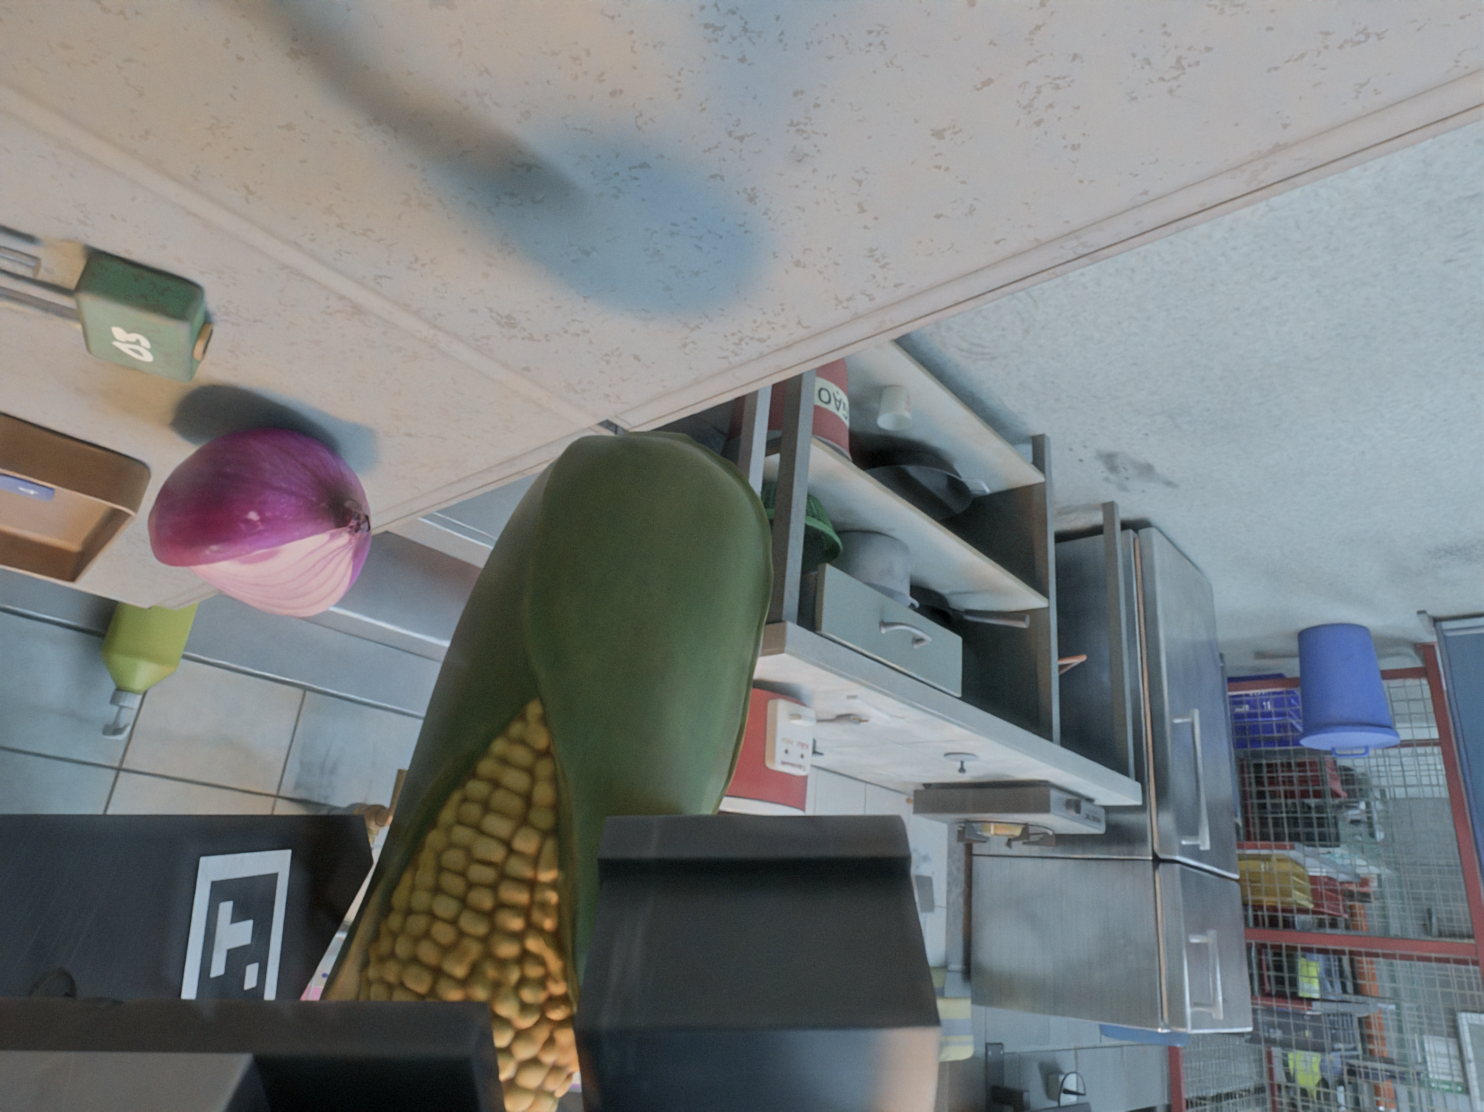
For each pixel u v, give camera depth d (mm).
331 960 1095
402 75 184
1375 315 1737
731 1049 62
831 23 164
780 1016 62
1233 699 3725
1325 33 155
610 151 197
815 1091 64
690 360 269
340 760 1363
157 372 275
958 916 2543
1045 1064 2754
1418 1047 5277
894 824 77
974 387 2111
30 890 89
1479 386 1902
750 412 1427
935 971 2392
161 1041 57
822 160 194
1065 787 2136
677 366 272
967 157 189
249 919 127
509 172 206
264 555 328
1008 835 2251
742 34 168
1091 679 2545
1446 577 2789
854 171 196
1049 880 2427
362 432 332
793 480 1451
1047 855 2455
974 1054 2483
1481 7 148
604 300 246
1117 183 191
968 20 160
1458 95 166
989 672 2152
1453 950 2988
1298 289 1695
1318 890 3893
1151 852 2287
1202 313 1788
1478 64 157
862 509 1720
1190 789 2397
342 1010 59
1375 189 1461
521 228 223
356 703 1398
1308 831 4450
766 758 1432
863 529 1803
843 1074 63
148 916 106
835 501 1701
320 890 148
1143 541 2583
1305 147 181
